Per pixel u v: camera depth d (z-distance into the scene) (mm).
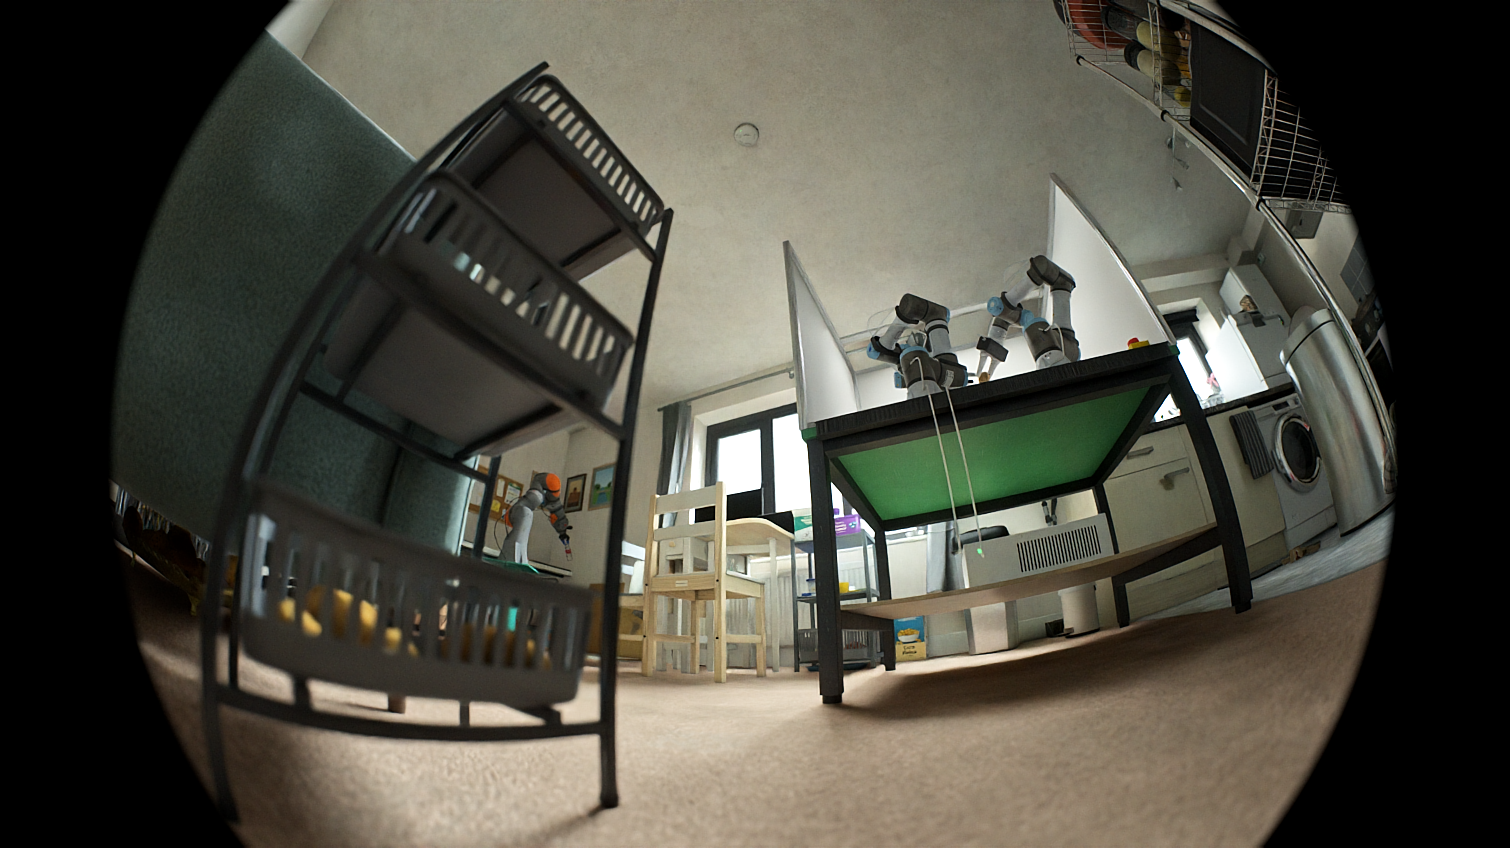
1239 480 1144
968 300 2781
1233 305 1675
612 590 328
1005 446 1198
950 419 981
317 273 296
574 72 1340
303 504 129
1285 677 115
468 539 3141
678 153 1840
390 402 347
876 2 1066
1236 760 83
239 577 169
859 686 1137
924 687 931
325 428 312
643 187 501
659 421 3948
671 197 2092
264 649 90
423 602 358
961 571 1905
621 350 421
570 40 1180
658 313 2955
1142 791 127
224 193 131
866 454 1235
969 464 1319
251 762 70
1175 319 2126
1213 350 1678
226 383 188
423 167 203
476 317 263
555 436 4363
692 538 2222
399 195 187
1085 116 1319
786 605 2614
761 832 219
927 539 2382
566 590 287
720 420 3838
